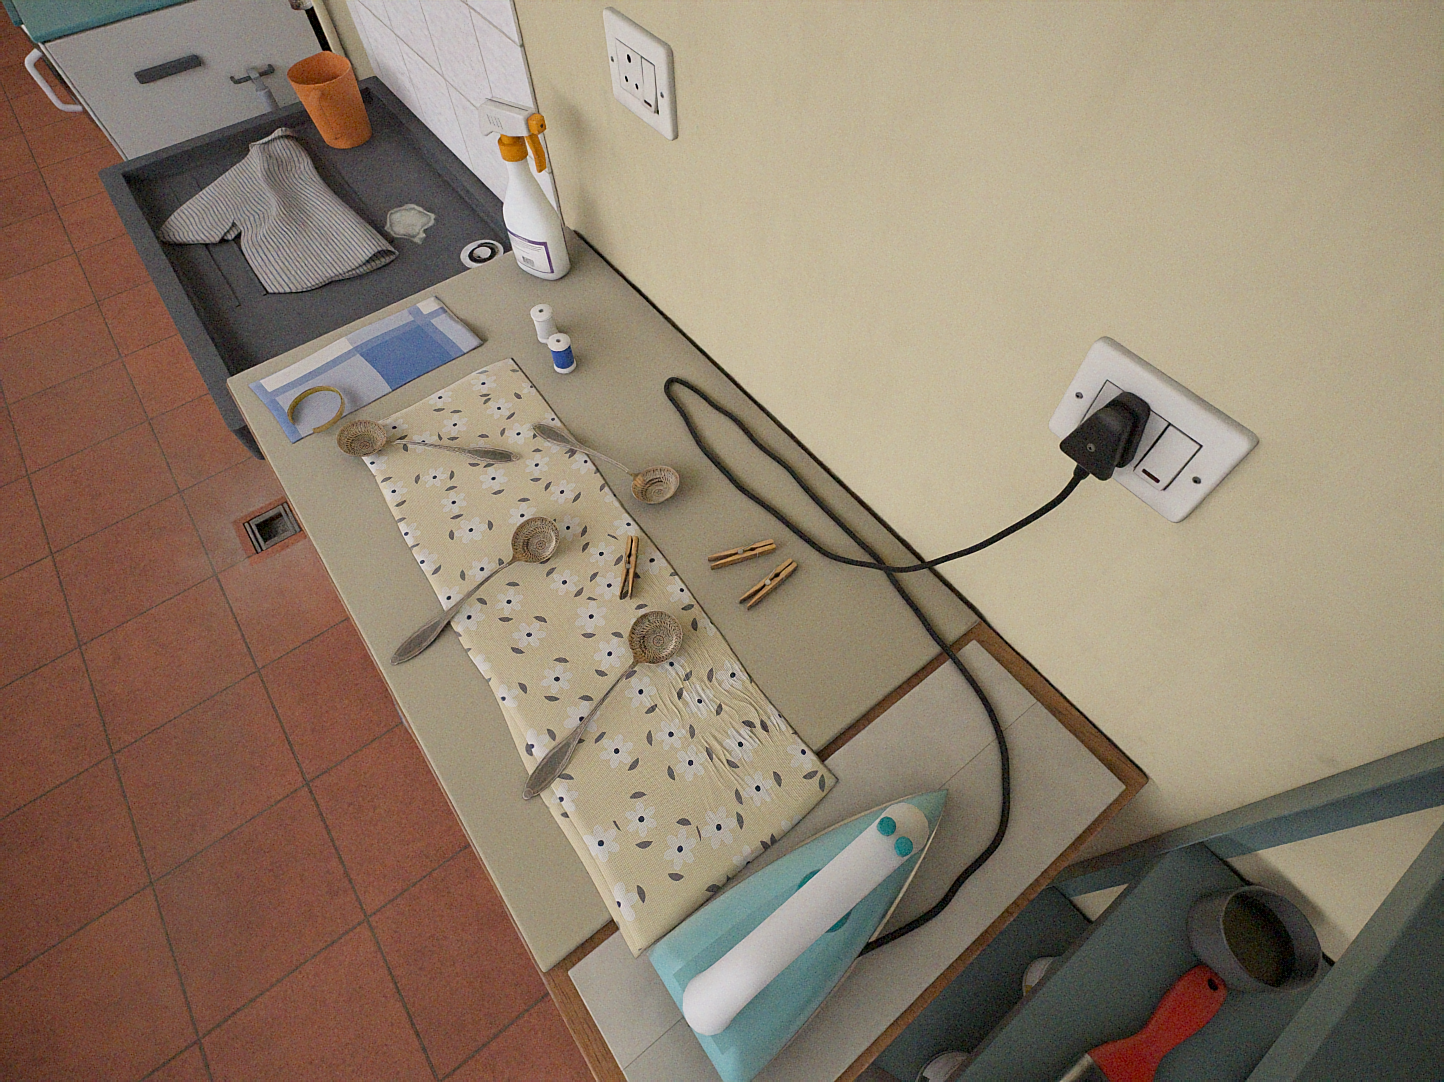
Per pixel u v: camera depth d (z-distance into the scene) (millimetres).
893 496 754
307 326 1157
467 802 640
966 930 581
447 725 677
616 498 810
